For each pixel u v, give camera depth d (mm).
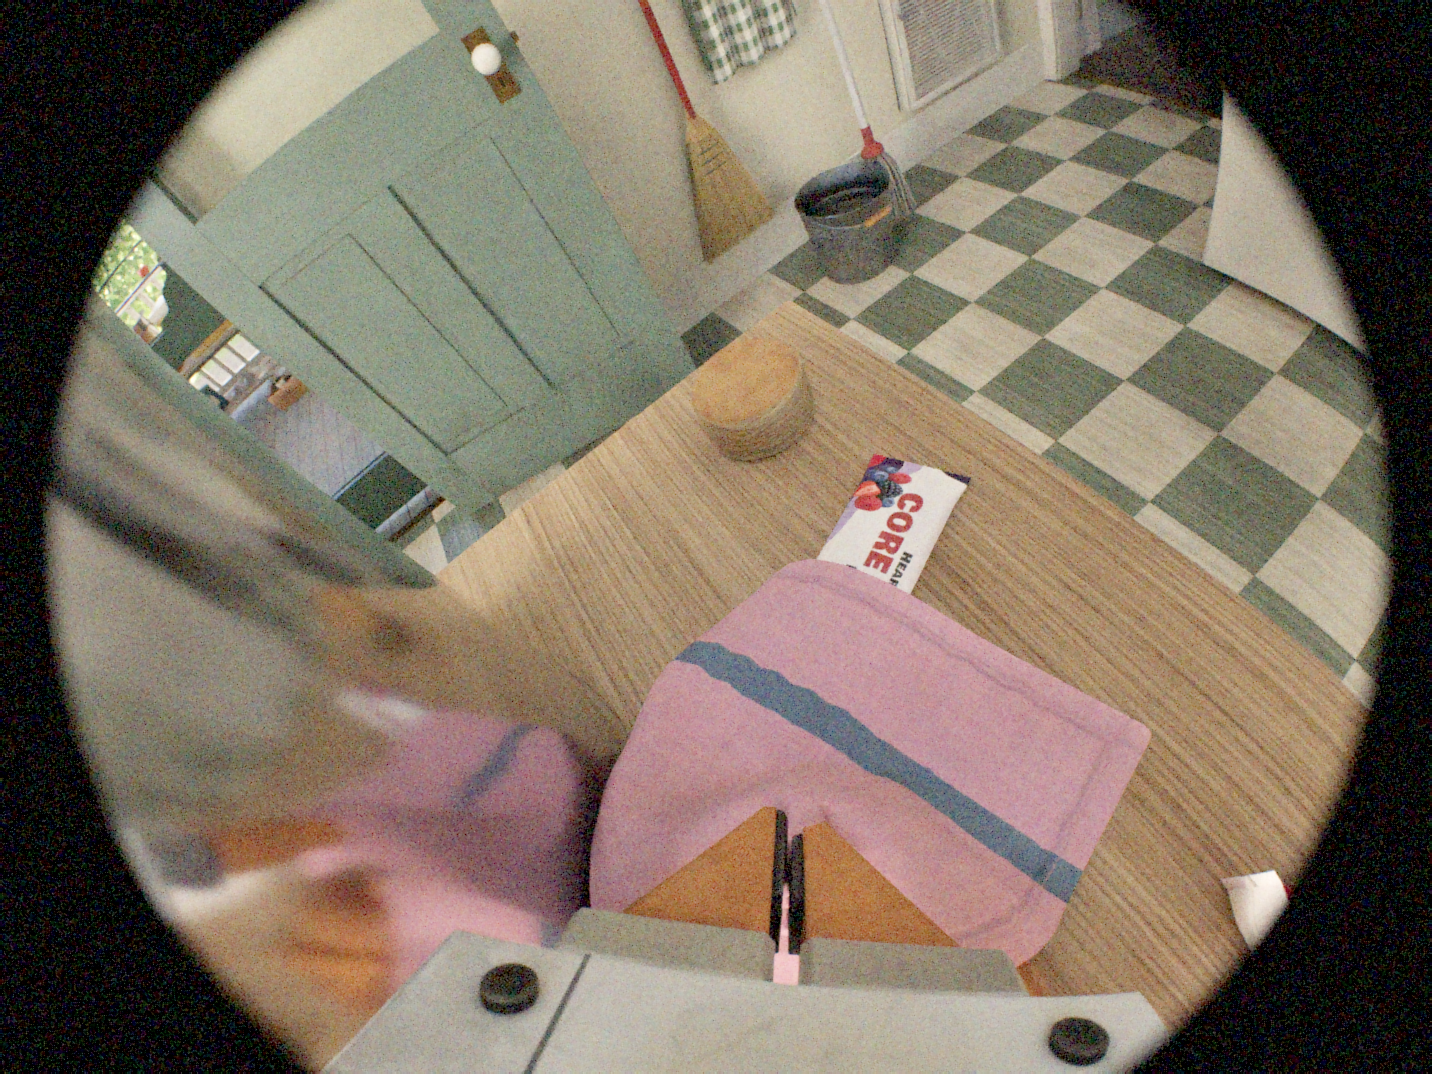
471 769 135
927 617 217
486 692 155
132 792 65
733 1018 54
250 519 104
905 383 289
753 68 1501
